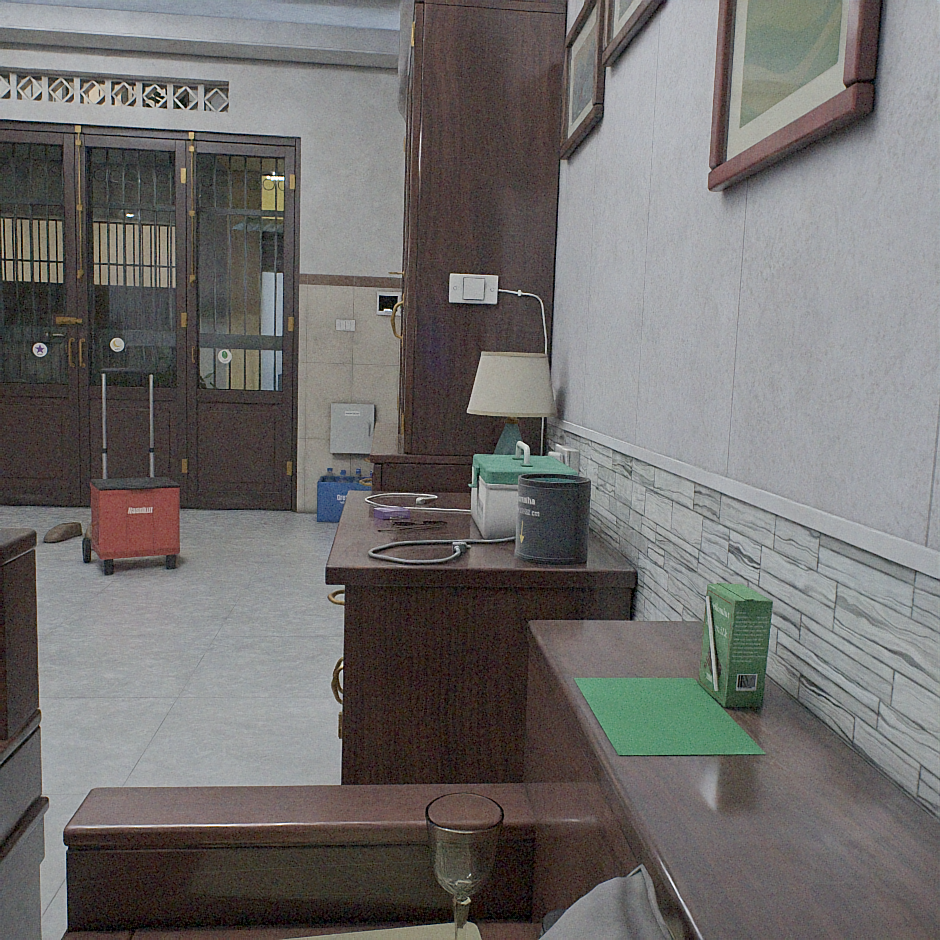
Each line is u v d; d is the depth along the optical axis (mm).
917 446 686
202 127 5541
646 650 998
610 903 510
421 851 1029
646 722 793
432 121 2127
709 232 1144
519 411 1955
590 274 1817
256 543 4898
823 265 841
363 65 5565
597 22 1720
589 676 908
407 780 1437
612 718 799
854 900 537
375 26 5520
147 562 4369
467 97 2128
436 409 2214
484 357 2006
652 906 519
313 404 5815
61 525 4831
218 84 5602
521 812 1054
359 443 5778
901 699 696
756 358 989
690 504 1185
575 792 829
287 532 5232
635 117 1507
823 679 819
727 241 1083
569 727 862
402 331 2714
